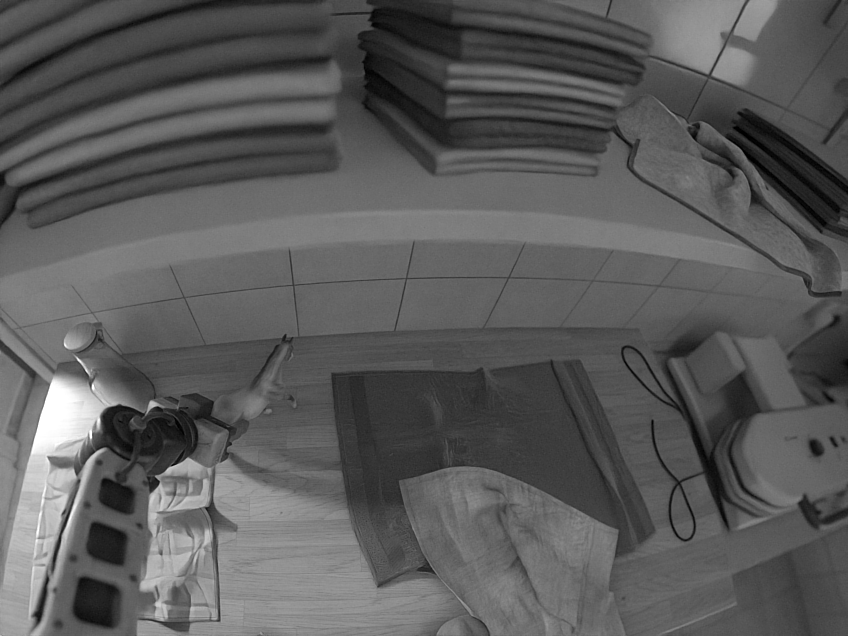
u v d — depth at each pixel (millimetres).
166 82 146
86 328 538
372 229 179
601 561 412
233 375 709
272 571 528
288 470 600
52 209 220
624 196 154
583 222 149
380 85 215
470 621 390
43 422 745
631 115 178
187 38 123
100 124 165
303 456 607
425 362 647
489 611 434
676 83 184
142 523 268
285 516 565
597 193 157
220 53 129
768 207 115
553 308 587
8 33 109
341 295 621
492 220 162
